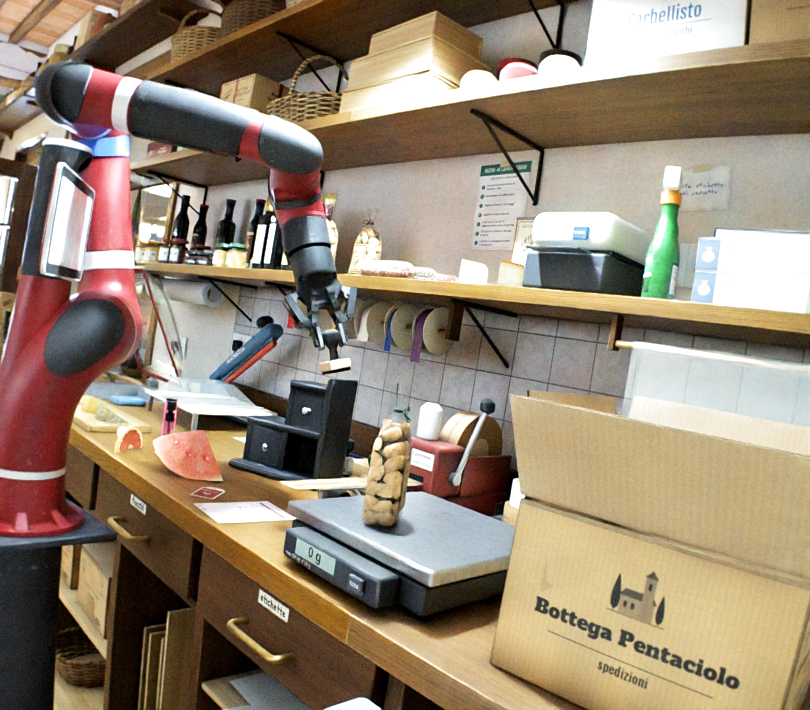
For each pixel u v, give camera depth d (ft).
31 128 16.417
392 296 5.284
